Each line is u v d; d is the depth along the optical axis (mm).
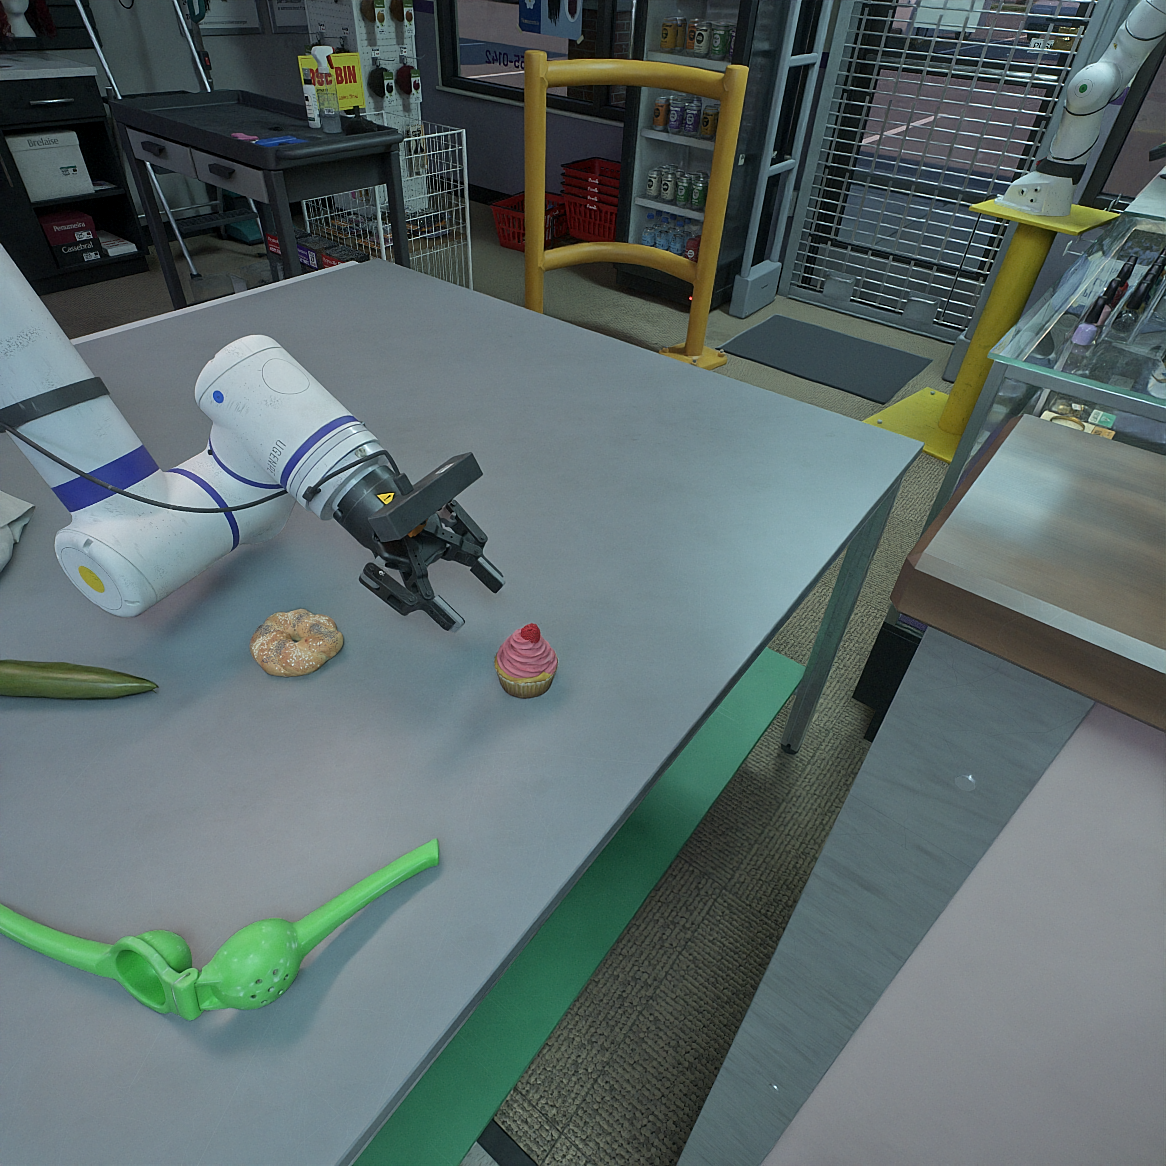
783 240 4010
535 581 919
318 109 2680
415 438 1165
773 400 1326
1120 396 1132
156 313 3439
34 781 676
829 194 3823
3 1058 516
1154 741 230
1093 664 214
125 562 683
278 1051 525
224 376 707
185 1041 527
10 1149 479
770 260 3835
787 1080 477
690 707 779
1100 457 284
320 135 2549
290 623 807
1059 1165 355
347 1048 528
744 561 971
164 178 4043
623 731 750
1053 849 271
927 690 268
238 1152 482
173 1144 484
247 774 692
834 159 3713
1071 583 225
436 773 702
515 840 654
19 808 656
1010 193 2465
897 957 351
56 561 903
